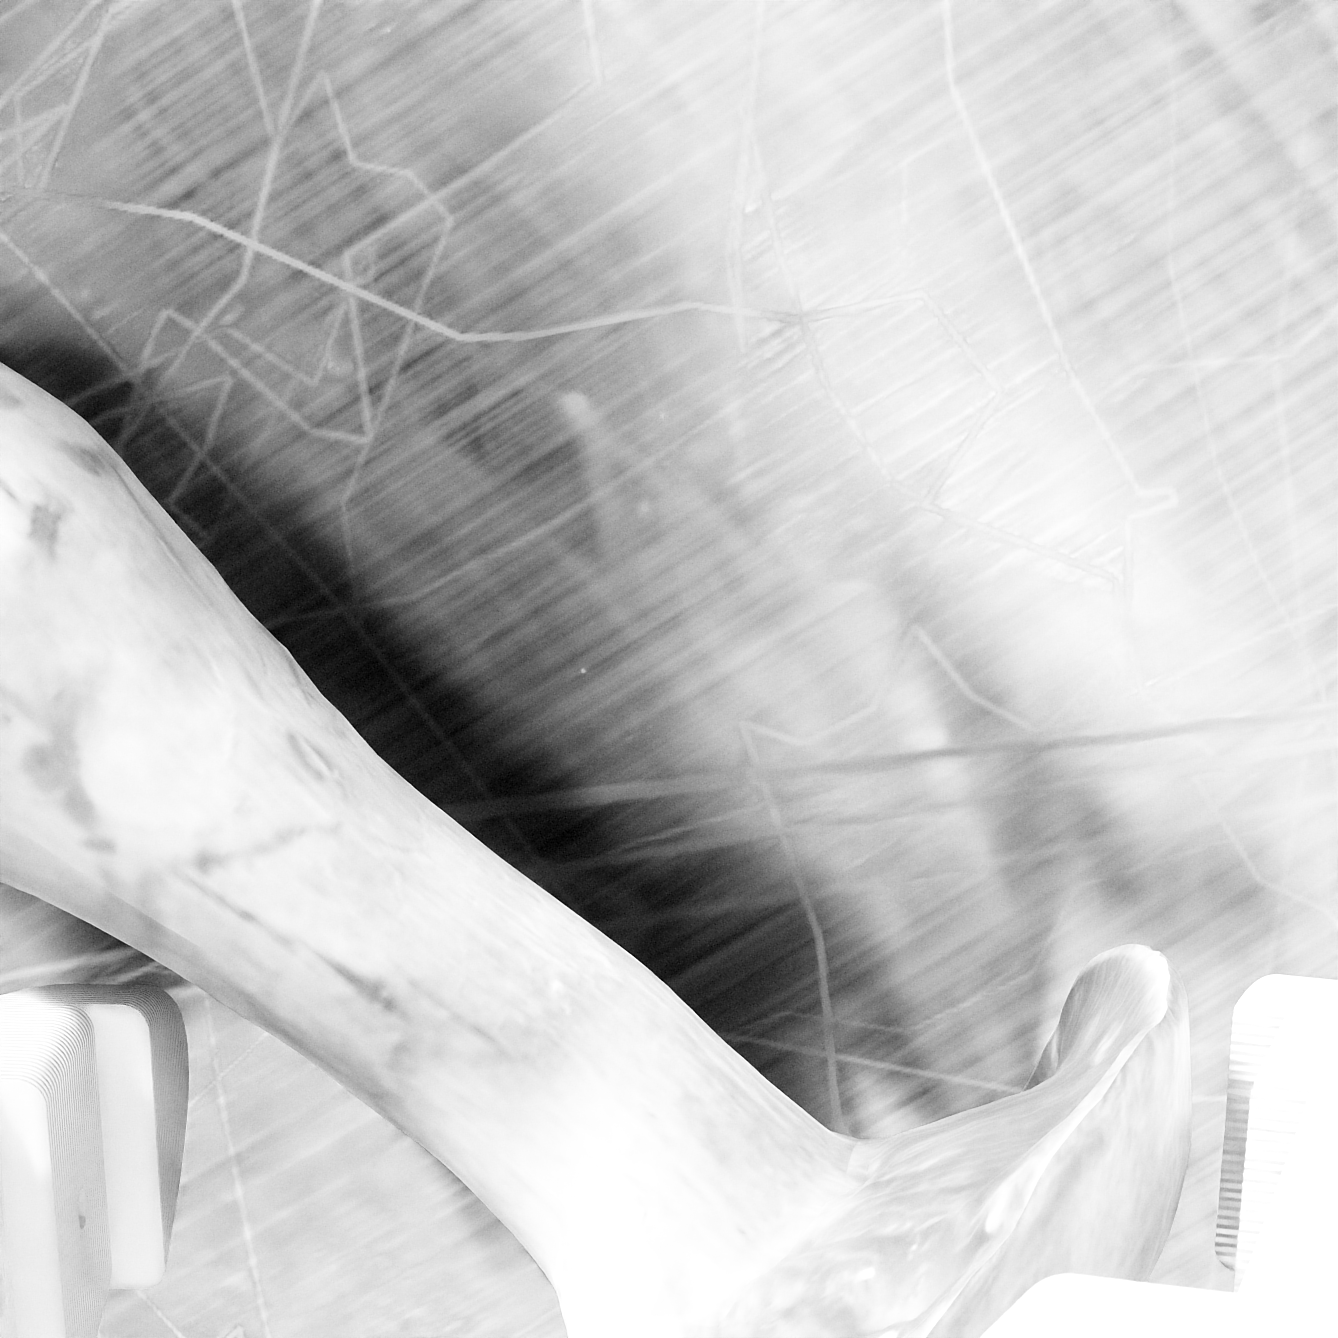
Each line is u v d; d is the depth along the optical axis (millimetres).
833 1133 112
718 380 116
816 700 120
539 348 116
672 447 117
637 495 118
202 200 113
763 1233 106
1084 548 119
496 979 106
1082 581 120
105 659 101
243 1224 126
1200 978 125
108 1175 111
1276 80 114
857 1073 126
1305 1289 82
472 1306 128
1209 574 120
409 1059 105
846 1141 111
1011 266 116
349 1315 128
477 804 121
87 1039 108
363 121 113
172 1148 115
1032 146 114
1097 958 119
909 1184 103
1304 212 116
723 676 120
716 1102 108
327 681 119
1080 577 120
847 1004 125
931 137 114
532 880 122
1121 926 124
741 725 121
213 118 112
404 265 114
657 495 118
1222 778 123
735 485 118
